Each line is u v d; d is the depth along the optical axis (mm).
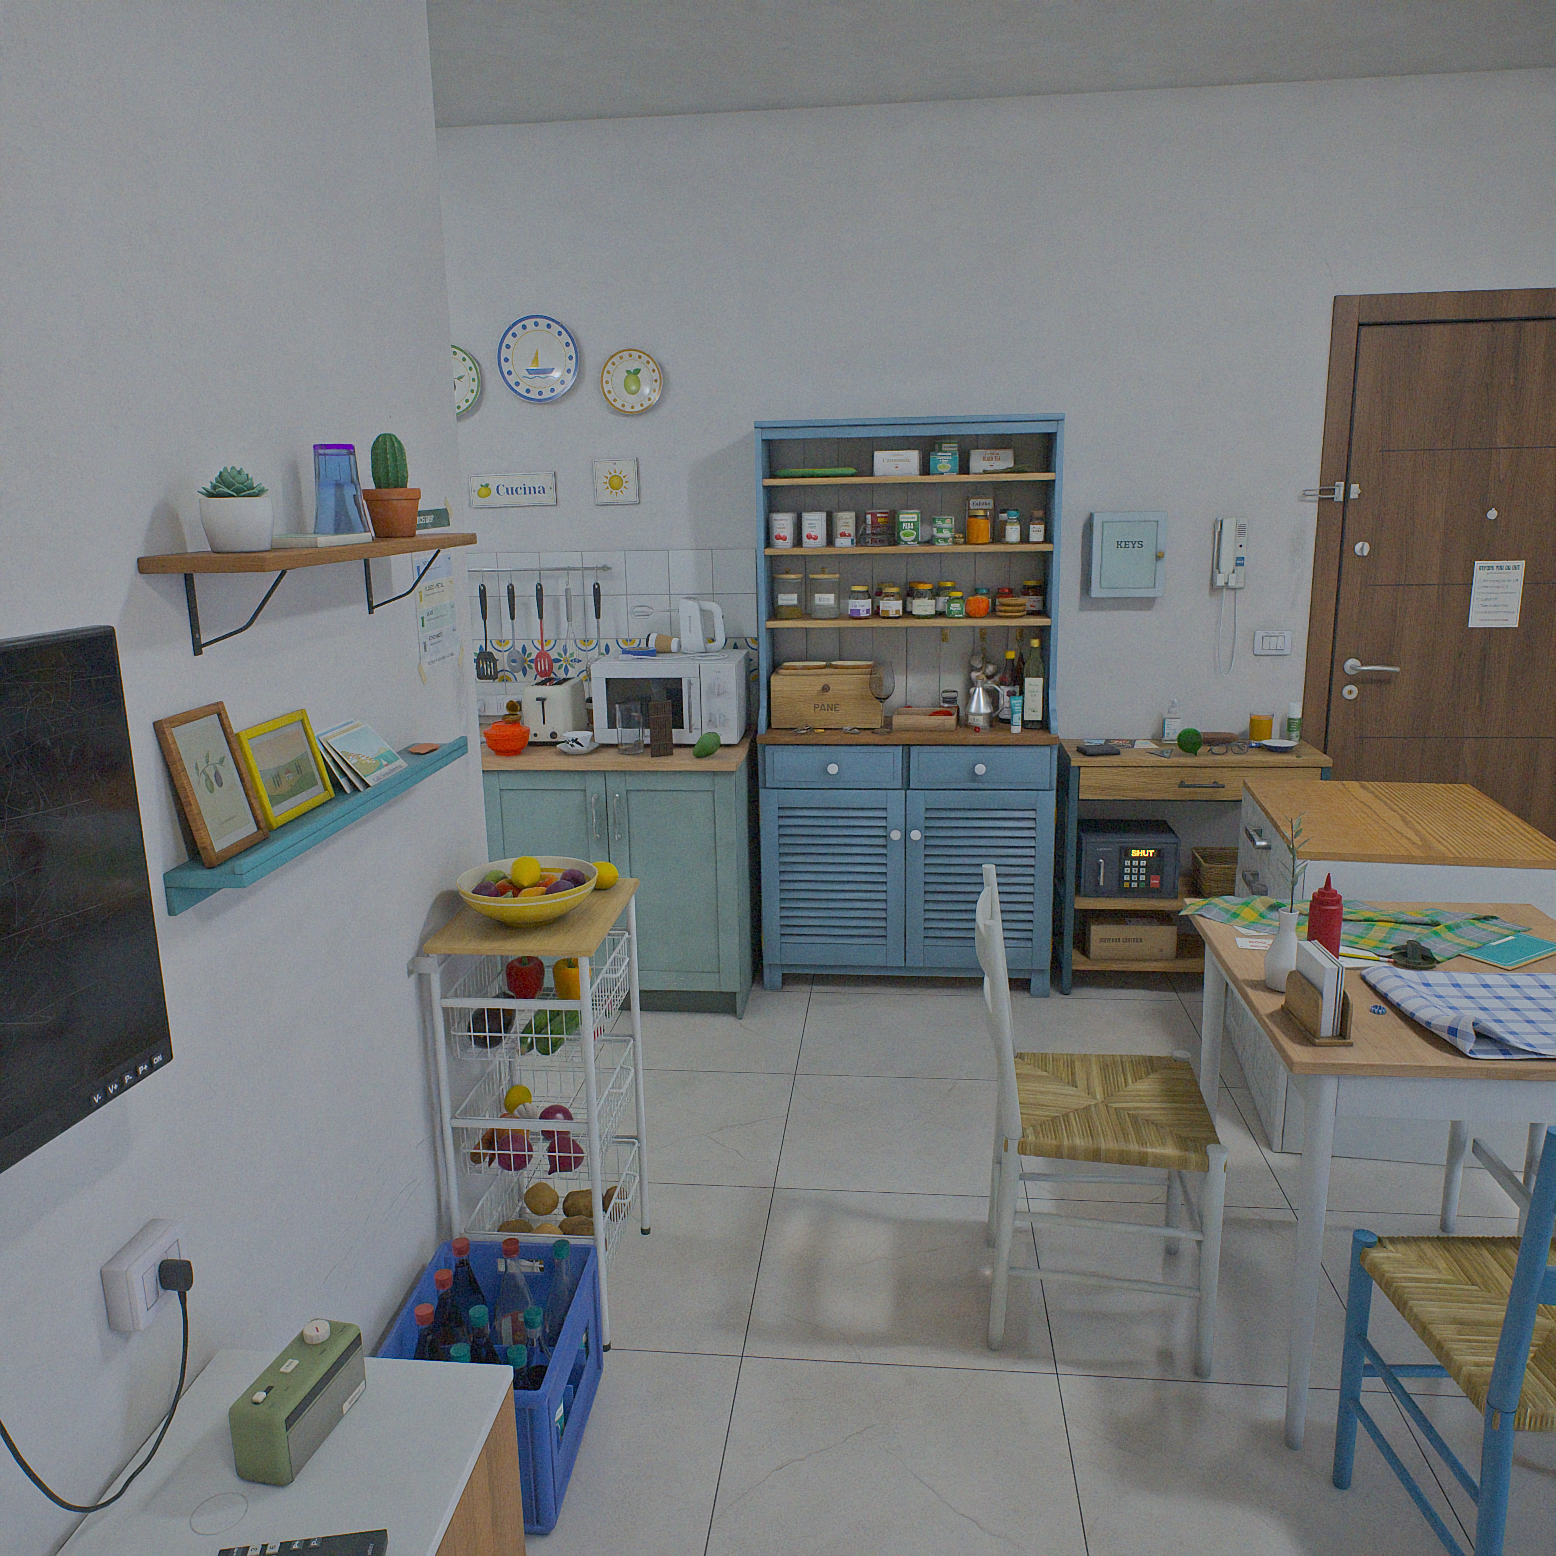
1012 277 3927
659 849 3851
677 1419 2261
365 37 2082
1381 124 3723
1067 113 3807
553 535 4267
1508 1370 1596
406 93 2253
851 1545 1984
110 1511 1371
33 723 1067
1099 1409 2264
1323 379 3896
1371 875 2921
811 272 3988
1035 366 3979
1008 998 2620
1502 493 3914
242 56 1697
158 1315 1518
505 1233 2431
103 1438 1415
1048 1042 3757
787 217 3959
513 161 4010
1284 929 2208
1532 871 2849
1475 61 3575
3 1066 1046
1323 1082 1992
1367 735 4124
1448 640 4030
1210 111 3764
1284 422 3936
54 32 1323
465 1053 2405
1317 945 2085
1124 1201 2918
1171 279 3879
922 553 4124
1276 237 3821
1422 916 2563
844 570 4165
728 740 3921
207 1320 1625
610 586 4275
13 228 1264
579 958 2264
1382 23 3261
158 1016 1231
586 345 4114
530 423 4191
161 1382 1525
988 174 3869
